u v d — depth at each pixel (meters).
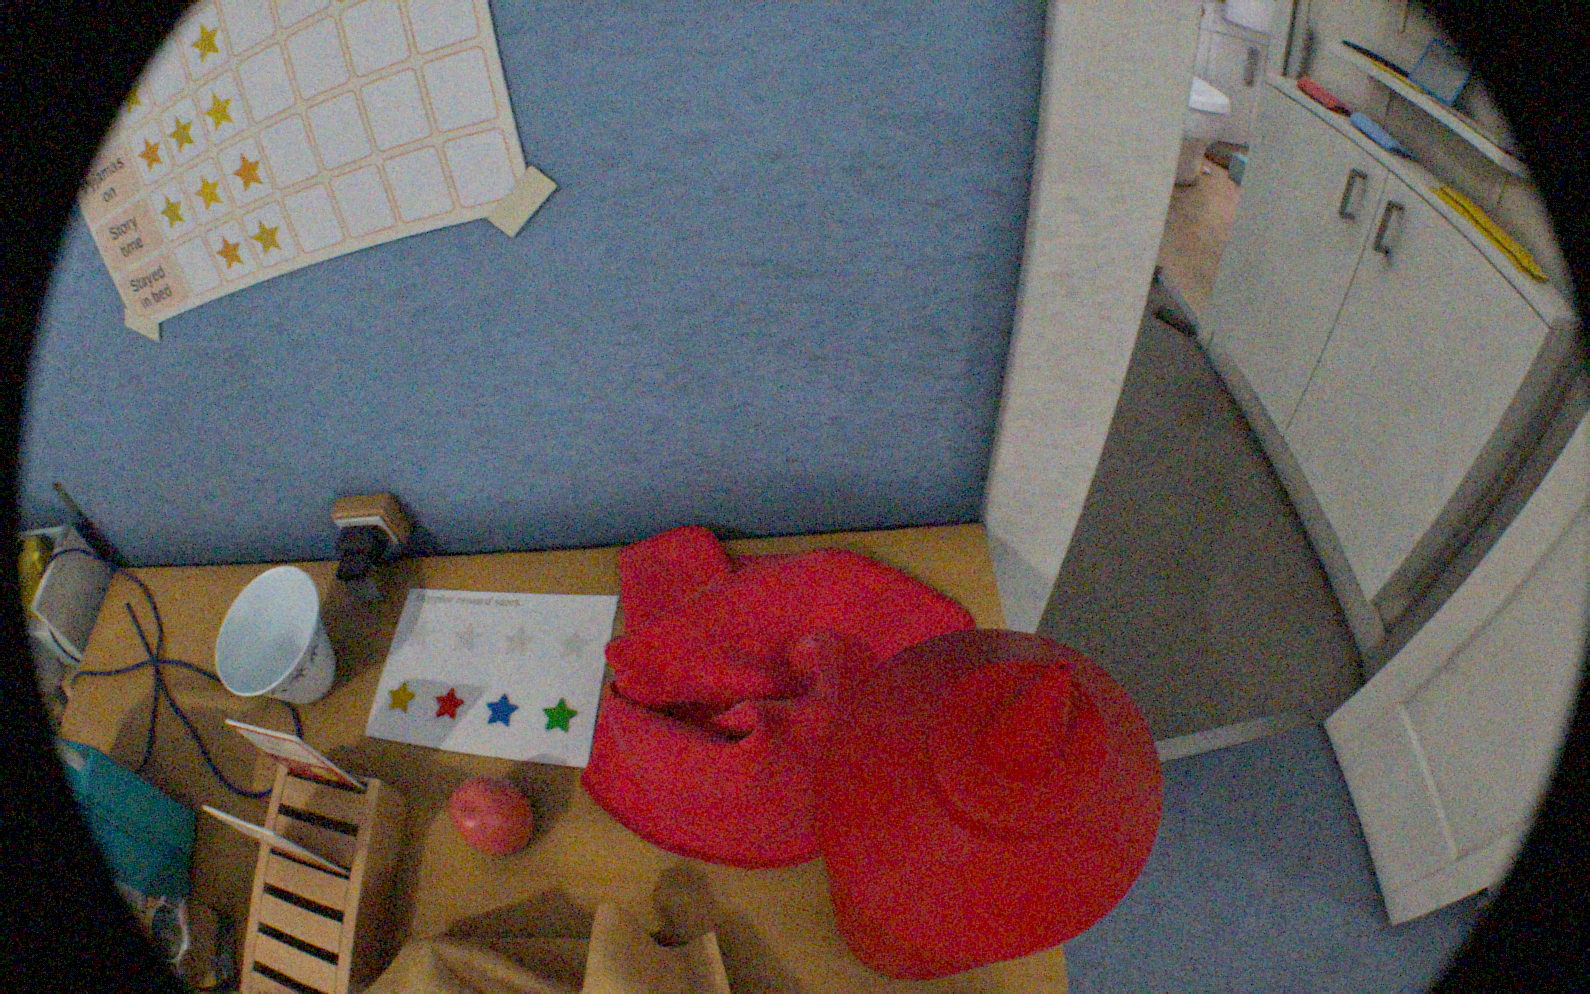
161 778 0.303
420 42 0.202
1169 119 0.231
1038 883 0.117
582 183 0.266
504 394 0.350
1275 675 1.121
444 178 0.252
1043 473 0.393
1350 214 0.893
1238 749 1.040
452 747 0.336
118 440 0.335
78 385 0.289
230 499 0.395
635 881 0.293
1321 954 0.757
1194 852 0.934
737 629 0.349
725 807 0.287
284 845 0.227
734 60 0.231
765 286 0.313
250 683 0.314
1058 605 1.269
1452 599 0.704
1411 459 0.846
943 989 0.254
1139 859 0.125
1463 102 0.610
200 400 0.323
